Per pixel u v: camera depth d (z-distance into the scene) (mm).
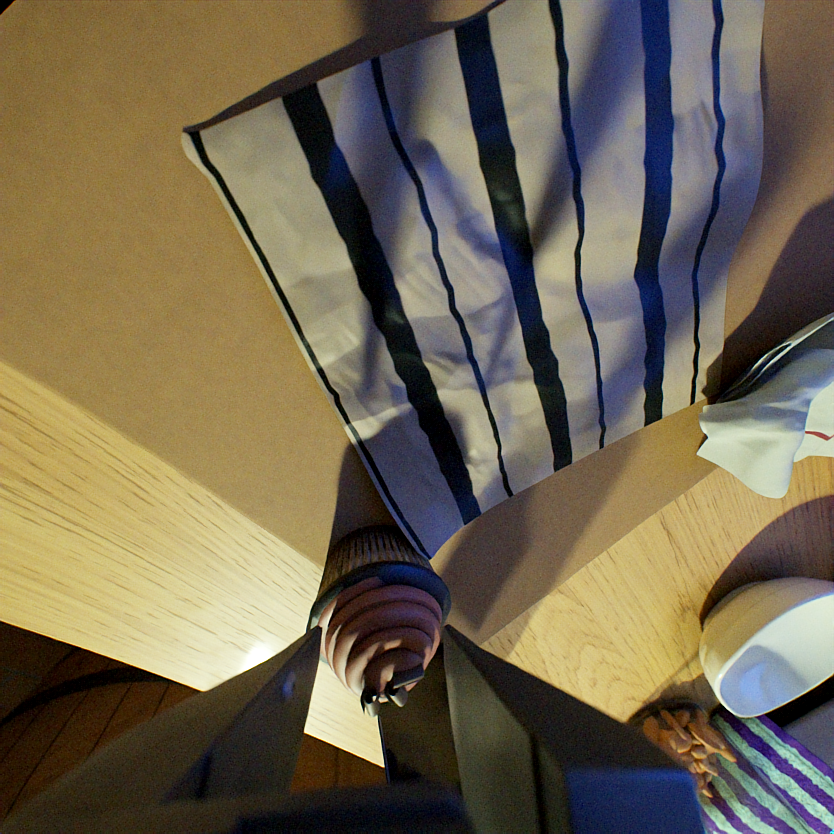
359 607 126
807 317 180
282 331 124
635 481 199
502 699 68
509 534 191
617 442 184
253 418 134
